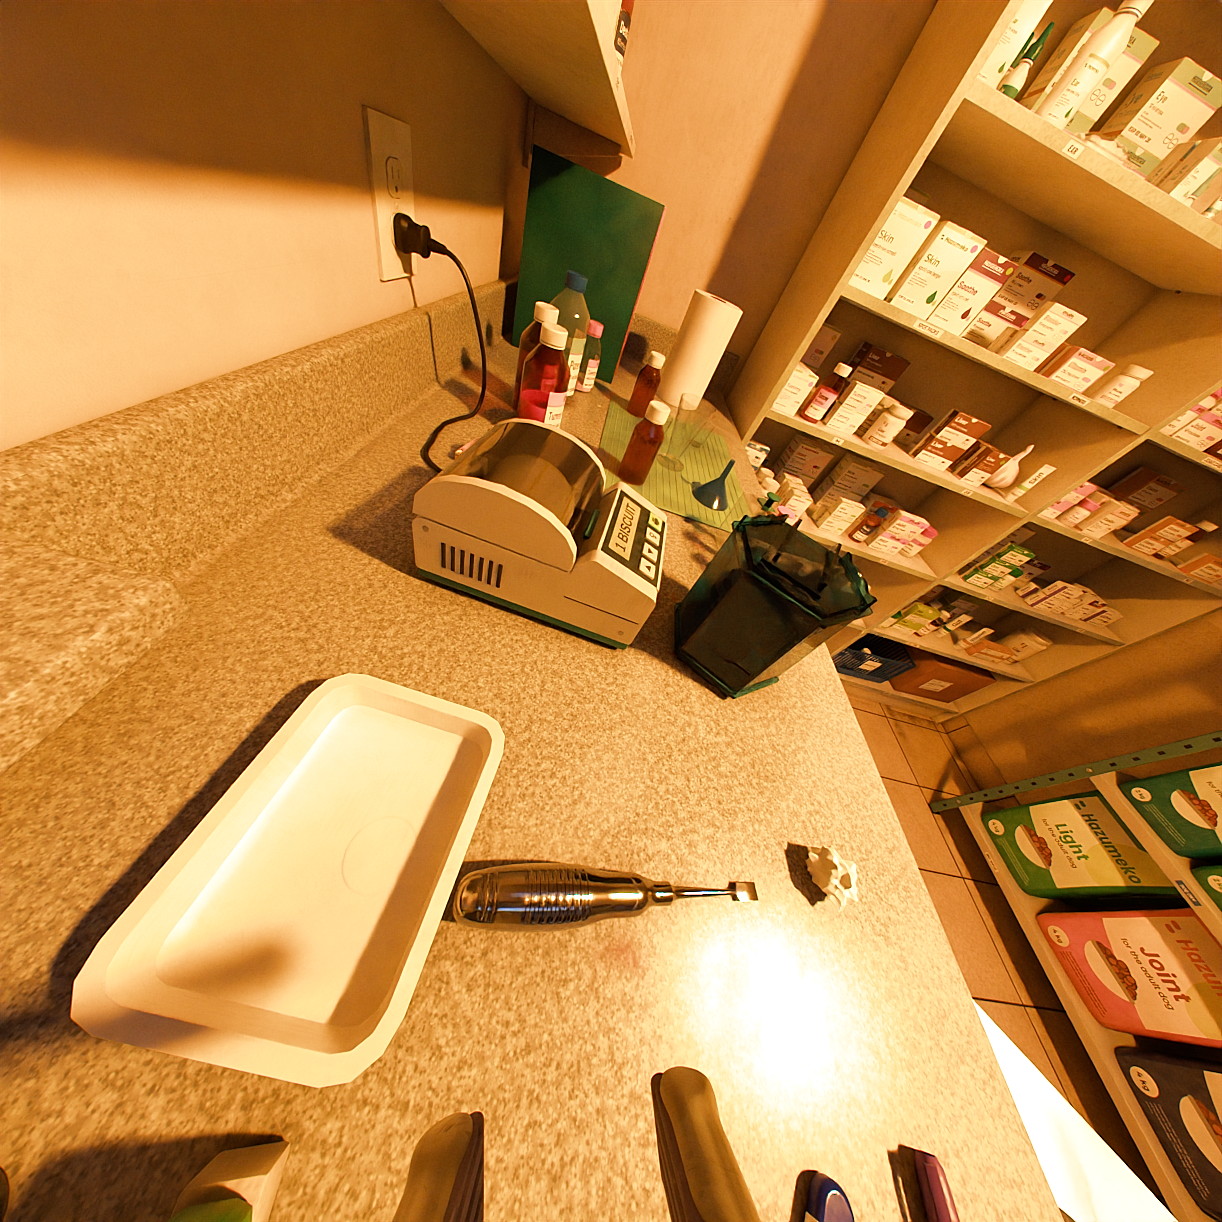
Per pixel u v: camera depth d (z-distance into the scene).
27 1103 0.129
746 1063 0.189
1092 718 1.328
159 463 0.232
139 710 0.209
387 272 0.417
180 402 0.241
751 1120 0.177
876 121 0.723
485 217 0.629
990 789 1.275
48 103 0.167
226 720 0.218
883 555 1.146
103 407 0.215
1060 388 0.774
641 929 0.212
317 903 0.179
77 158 0.179
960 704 1.699
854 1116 0.188
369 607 0.294
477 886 0.180
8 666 0.130
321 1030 0.149
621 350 0.865
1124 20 0.511
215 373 0.271
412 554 0.343
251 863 0.181
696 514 0.555
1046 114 0.571
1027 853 1.168
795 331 0.803
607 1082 0.171
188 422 0.242
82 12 0.168
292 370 0.311
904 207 0.642
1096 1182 0.289
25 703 0.130
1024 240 0.823
